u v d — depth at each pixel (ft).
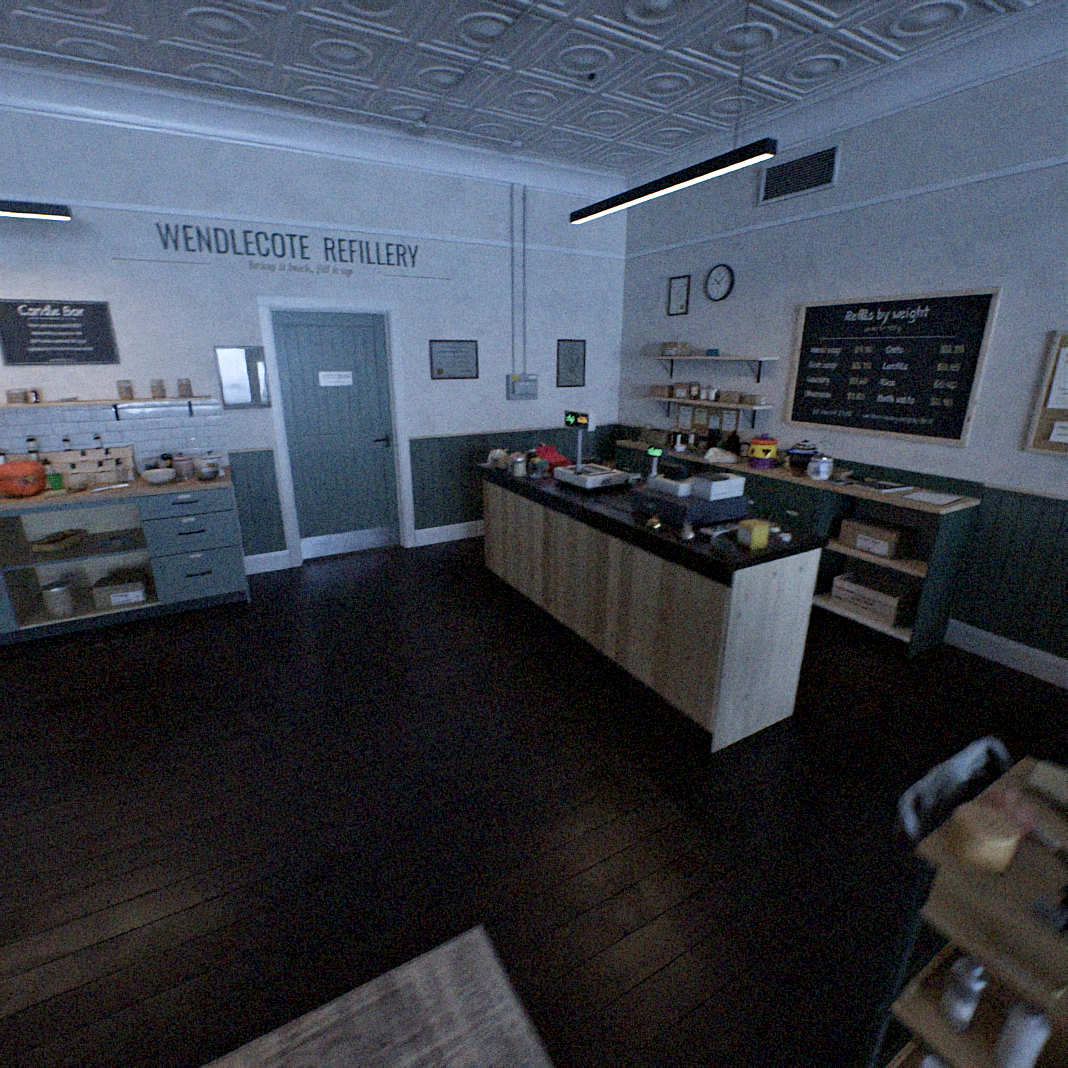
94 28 8.751
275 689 9.609
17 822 6.781
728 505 8.830
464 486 17.174
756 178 13.373
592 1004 4.897
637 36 9.200
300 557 15.299
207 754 8.016
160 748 8.129
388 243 14.282
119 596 11.865
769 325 13.695
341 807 7.084
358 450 15.661
